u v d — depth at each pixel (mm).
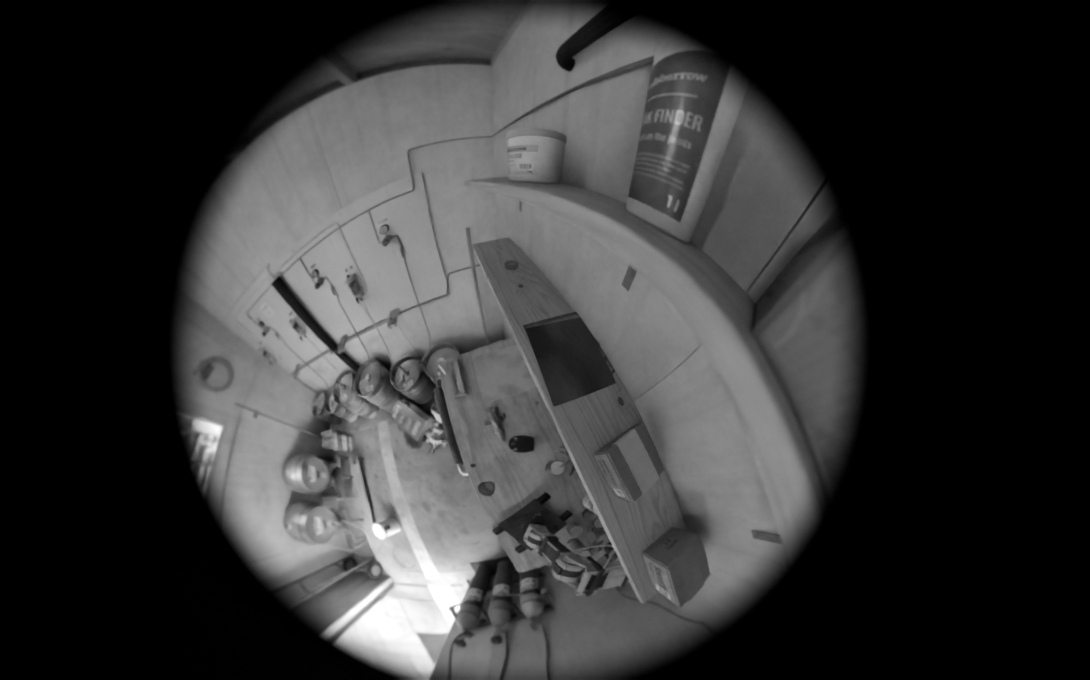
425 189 619
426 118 259
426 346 1635
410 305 1190
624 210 126
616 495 229
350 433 1282
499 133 416
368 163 311
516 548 390
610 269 341
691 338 194
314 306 657
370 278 846
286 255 290
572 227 397
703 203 56
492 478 612
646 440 238
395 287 1011
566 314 495
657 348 279
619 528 180
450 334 1654
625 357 384
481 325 1732
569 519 482
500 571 554
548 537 313
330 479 651
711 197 70
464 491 1168
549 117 188
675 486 214
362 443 1255
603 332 445
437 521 929
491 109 317
